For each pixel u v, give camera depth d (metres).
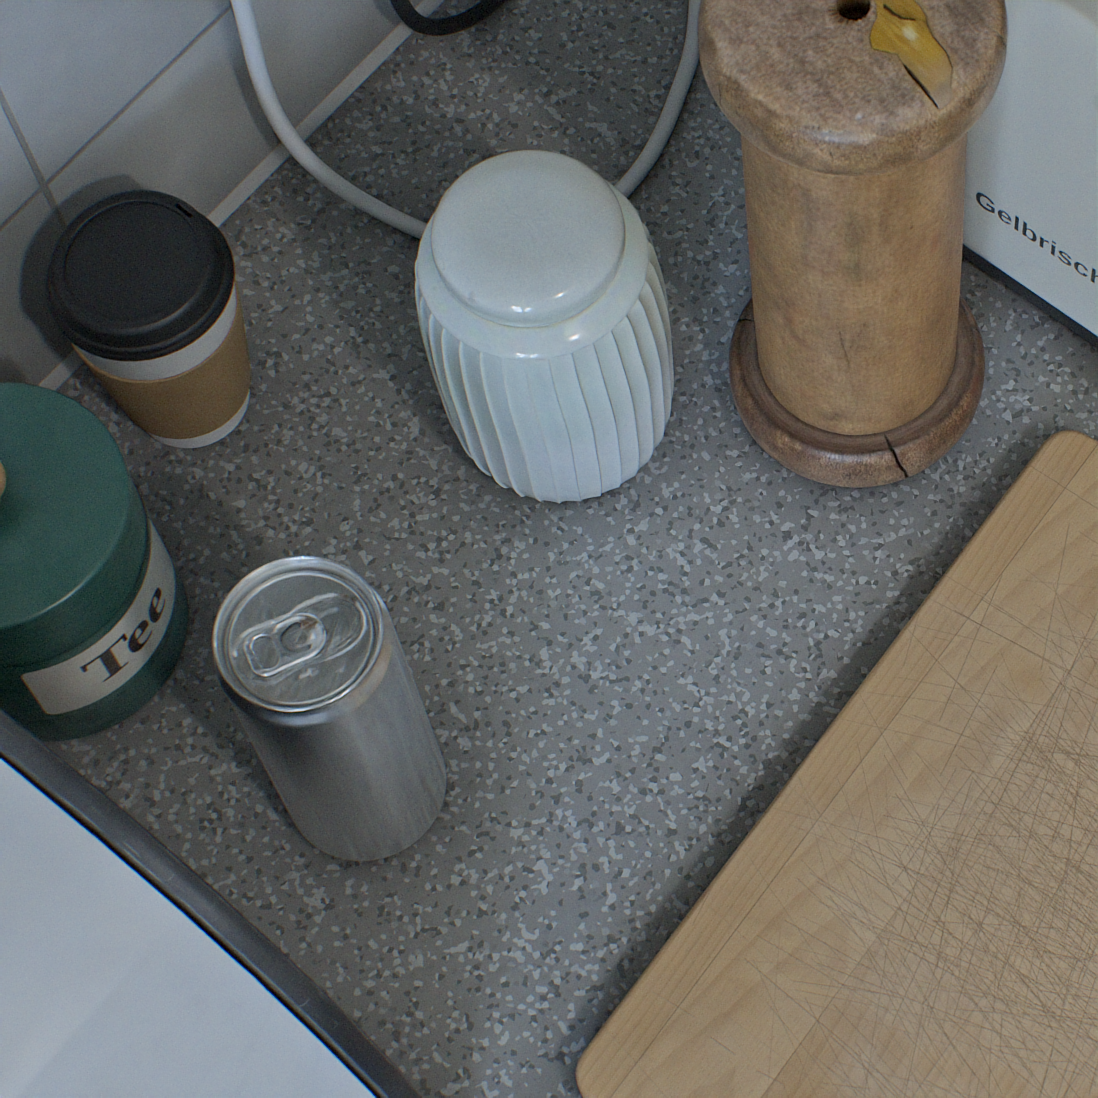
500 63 1.195
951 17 0.904
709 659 1.078
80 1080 0.865
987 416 1.124
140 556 1.012
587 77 1.192
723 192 1.168
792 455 1.091
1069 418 1.124
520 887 1.039
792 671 1.076
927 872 1.021
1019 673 1.055
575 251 0.985
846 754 1.040
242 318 1.075
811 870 1.021
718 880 1.019
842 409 1.068
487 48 1.198
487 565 1.094
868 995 1.001
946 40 0.900
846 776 1.037
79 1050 0.865
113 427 1.119
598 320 0.997
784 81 0.893
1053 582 1.071
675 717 1.068
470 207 0.992
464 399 1.033
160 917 0.878
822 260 0.975
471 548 1.098
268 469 1.112
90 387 1.127
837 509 1.106
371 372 1.131
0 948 0.859
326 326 1.140
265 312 1.142
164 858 0.877
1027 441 1.119
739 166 1.174
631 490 1.109
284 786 0.981
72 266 1.030
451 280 0.985
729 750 1.062
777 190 0.950
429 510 1.104
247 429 1.119
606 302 0.999
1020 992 1.002
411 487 1.109
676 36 1.202
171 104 1.089
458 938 1.030
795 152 0.898
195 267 1.028
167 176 1.114
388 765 0.973
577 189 0.995
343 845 1.021
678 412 1.124
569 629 1.083
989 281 1.151
